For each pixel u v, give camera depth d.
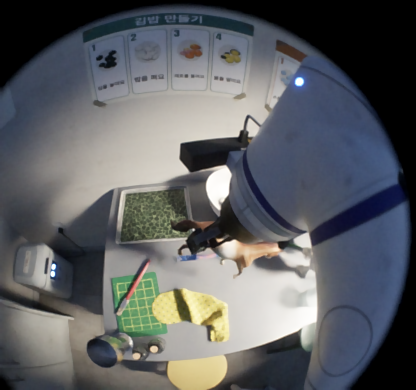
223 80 0.290
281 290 0.447
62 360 0.592
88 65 0.190
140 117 0.395
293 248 0.513
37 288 0.696
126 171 0.580
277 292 0.445
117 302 0.435
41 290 0.744
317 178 0.058
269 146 0.089
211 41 0.170
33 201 0.603
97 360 0.251
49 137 0.359
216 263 0.495
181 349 0.378
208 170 0.613
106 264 0.490
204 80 0.295
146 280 0.468
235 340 0.386
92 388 0.651
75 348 0.808
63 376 0.509
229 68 0.250
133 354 0.289
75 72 0.194
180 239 0.515
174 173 0.616
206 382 0.500
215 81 0.296
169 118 0.410
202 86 0.313
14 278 0.637
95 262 1.130
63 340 0.701
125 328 0.400
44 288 0.706
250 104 0.356
